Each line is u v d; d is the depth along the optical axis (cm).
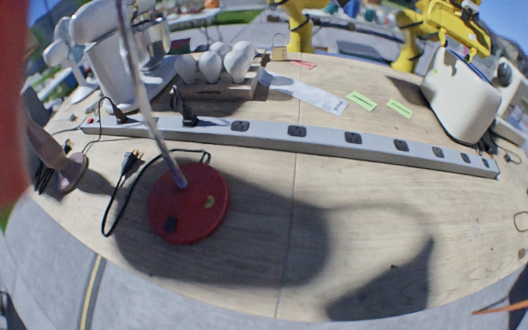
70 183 31.3
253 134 33.9
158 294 86.3
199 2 359.6
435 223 24.2
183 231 25.3
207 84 45.7
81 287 79.5
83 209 29.0
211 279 22.8
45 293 64.8
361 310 18.6
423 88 45.3
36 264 78.4
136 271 22.8
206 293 21.6
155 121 19.6
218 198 28.4
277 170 33.2
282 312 19.8
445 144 34.9
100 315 70.3
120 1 10.0
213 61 40.2
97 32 28.8
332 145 31.9
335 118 40.7
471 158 27.7
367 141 31.8
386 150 30.4
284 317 19.4
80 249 97.8
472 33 19.2
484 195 24.9
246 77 46.5
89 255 96.1
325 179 31.5
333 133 33.2
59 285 74.7
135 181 32.4
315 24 380.6
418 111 42.5
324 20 416.5
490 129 36.7
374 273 21.5
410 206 26.9
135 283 88.9
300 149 34.3
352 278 21.6
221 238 26.4
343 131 33.5
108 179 33.5
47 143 25.2
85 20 23.8
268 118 41.4
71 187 31.7
